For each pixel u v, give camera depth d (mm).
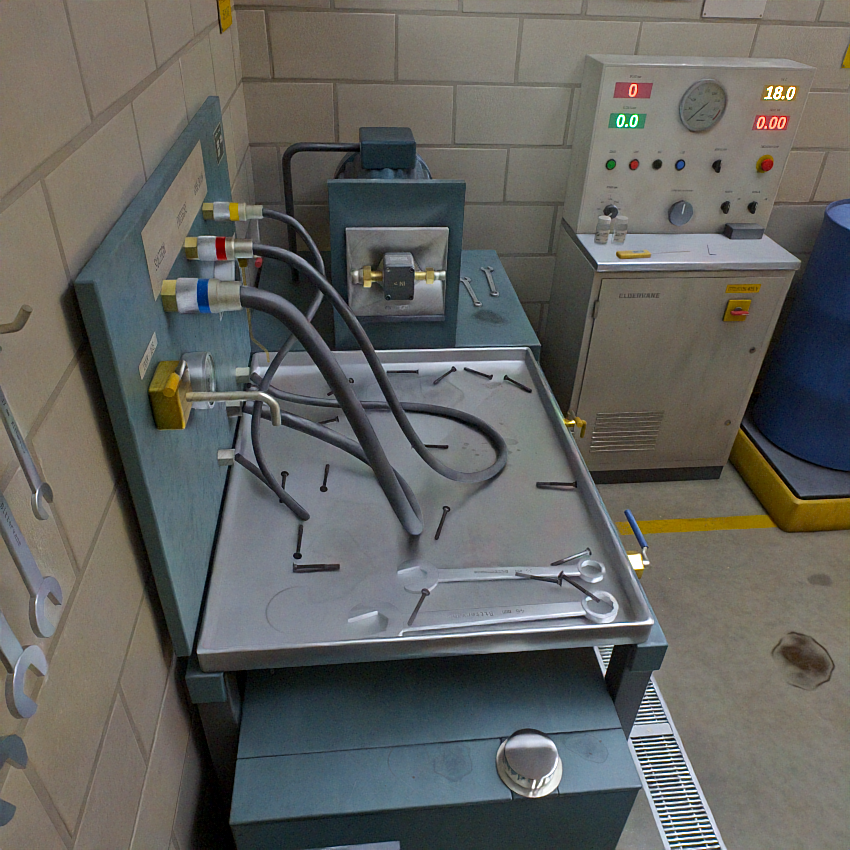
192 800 1297
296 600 1294
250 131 2359
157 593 1118
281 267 2421
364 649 1181
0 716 620
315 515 1480
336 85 2306
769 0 2293
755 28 2337
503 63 2320
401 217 1774
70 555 786
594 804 1235
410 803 1179
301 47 2231
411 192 1740
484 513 1503
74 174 832
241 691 1870
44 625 615
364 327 1941
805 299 2594
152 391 940
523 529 1467
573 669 1404
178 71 1383
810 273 2585
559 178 2559
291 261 1224
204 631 1179
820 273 2517
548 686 1370
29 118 716
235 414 1537
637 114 2254
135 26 1100
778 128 2327
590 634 1222
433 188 1740
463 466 1632
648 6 2267
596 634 1223
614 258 2299
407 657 1206
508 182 2548
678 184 2402
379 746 1260
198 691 1192
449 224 1797
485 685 1368
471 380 1942
